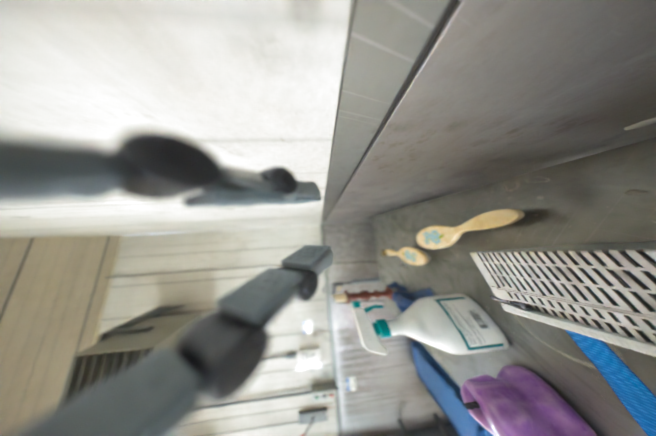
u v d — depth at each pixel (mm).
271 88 75
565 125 118
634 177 138
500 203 240
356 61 64
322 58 63
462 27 55
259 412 1304
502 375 229
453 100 88
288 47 59
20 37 52
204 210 400
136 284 1497
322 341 1470
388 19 51
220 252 1625
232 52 59
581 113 105
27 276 1080
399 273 574
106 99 76
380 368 1442
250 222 864
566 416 176
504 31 57
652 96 93
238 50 59
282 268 59
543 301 108
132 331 1098
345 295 641
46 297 1147
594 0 50
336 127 104
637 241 139
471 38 59
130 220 510
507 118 106
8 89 68
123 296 1463
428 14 51
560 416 177
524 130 122
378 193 315
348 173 190
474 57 66
